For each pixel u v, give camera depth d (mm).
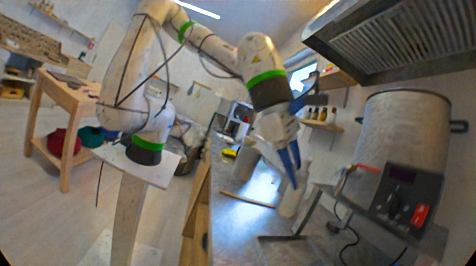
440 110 134
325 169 691
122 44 306
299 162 275
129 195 392
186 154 1863
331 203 534
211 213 325
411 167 124
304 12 1684
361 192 217
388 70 505
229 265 170
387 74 507
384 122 236
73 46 1626
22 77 670
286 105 270
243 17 2337
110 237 481
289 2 1635
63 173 526
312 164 808
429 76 289
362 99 634
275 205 478
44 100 1031
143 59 343
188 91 3405
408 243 72
